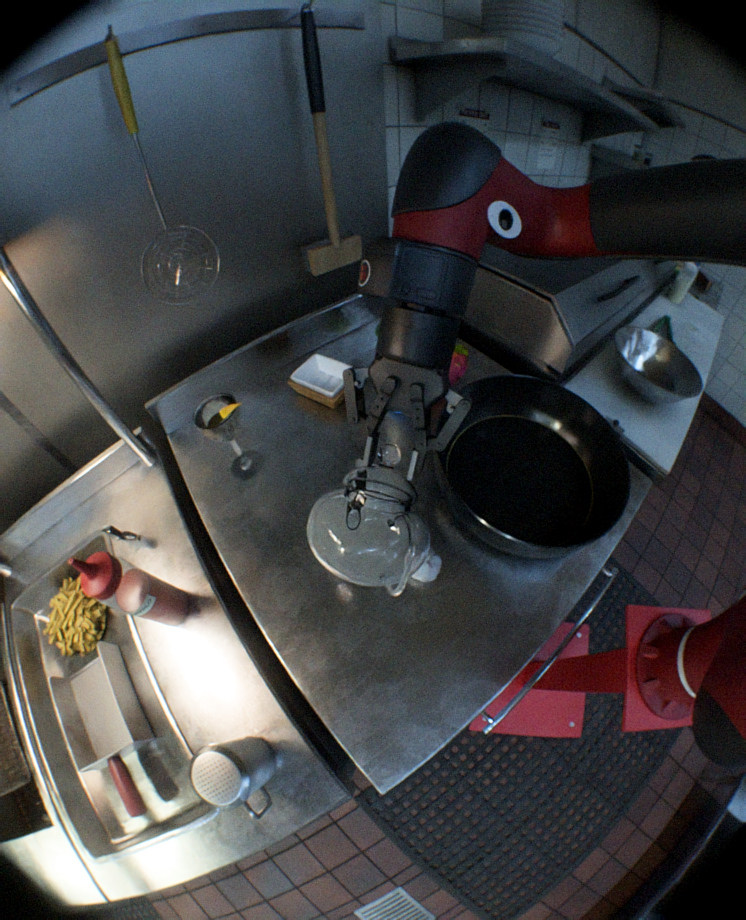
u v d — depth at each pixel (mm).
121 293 477
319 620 432
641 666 436
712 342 793
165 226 406
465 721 346
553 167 949
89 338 481
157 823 271
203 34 232
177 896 508
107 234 392
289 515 527
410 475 353
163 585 385
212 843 237
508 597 437
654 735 842
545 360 649
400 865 688
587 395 640
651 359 666
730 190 112
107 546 482
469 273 257
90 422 578
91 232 370
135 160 339
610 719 925
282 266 671
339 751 387
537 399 594
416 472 353
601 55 582
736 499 1404
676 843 502
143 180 372
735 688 145
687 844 474
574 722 936
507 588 445
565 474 542
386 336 288
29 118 166
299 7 262
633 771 774
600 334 662
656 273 831
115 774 276
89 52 147
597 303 628
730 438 1671
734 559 1207
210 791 222
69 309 422
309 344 749
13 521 528
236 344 729
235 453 604
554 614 416
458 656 396
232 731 334
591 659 671
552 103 706
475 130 193
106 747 329
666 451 548
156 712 381
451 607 435
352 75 424
